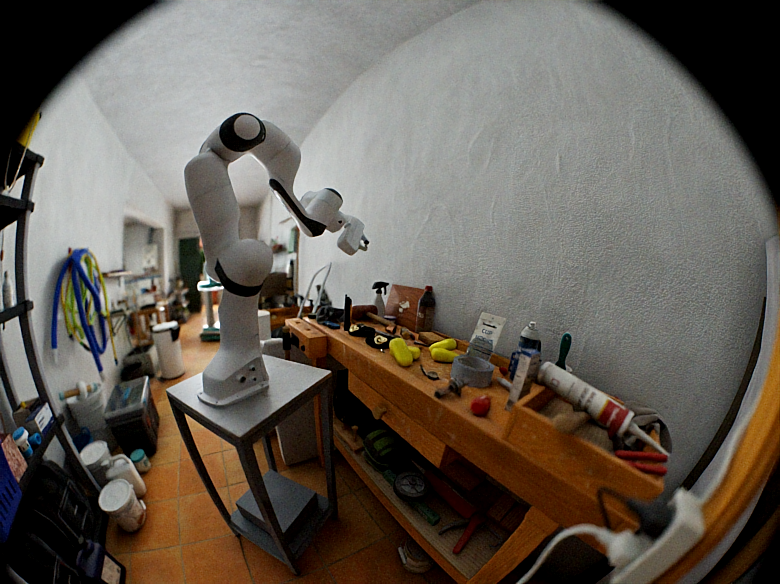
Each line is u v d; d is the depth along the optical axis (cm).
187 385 58.1
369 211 137.3
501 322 69.0
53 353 56.7
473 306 93.4
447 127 75.2
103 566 30.5
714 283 18.1
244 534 76.8
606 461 23.1
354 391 82.1
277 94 110.9
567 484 28.1
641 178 27.2
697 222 17.0
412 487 73.1
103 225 107.6
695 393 28.1
